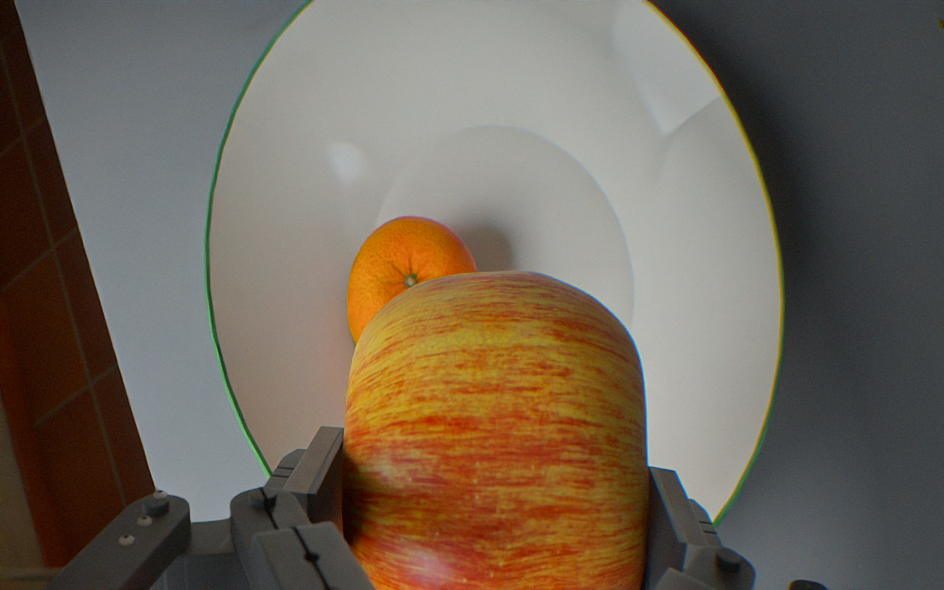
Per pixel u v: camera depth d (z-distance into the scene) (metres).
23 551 1.176
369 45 0.300
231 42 0.367
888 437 0.240
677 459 0.258
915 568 0.234
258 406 0.311
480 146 0.315
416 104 0.314
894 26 0.192
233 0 0.366
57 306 1.280
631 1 0.234
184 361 0.382
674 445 0.261
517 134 0.307
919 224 0.214
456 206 0.321
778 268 0.218
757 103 0.257
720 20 0.260
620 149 0.276
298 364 0.321
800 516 0.265
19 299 1.313
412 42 0.297
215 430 0.377
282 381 0.317
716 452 0.243
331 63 0.304
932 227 0.209
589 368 0.125
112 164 0.397
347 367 0.328
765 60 0.251
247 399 0.310
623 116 0.267
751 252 0.230
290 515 0.126
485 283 0.143
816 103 0.240
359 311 0.299
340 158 0.323
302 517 0.126
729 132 0.224
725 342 0.245
